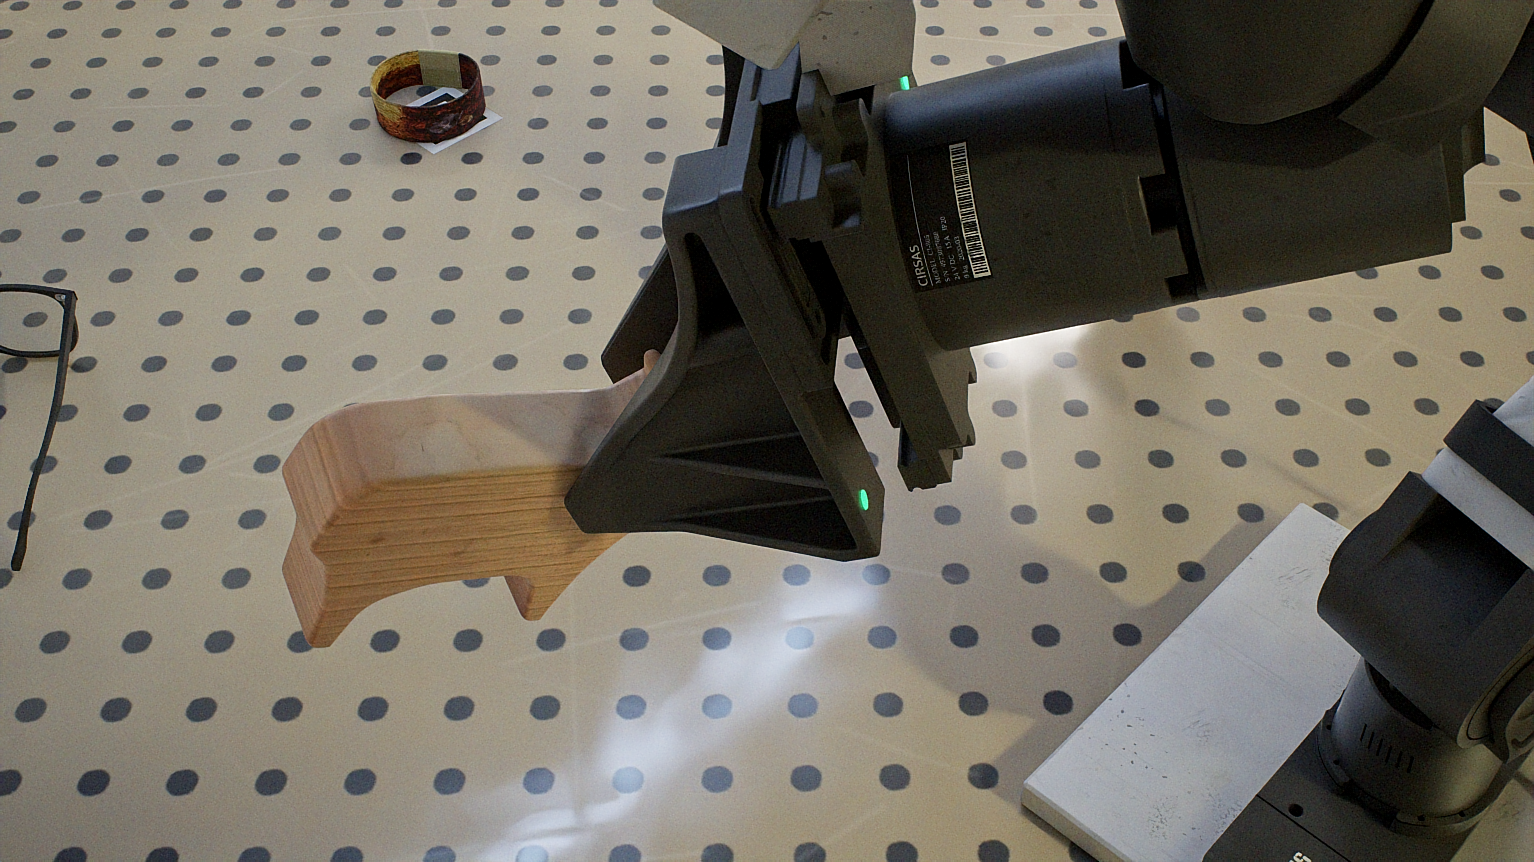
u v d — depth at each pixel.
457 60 1.011
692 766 0.670
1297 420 0.822
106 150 0.974
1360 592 0.559
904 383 0.338
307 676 0.700
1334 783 0.634
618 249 0.912
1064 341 0.862
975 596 0.737
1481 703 0.533
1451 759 0.592
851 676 0.704
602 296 0.883
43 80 1.028
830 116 0.317
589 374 0.838
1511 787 0.650
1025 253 0.322
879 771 0.670
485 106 1.010
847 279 0.320
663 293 0.410
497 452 0.380
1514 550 0.527
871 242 0.312
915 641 0.718
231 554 0.748
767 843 0.645
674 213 0.301
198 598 0.729
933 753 0.677
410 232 0.921
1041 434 0.812
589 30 1.077
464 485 0.374
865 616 0.728
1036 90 0.323
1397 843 0.620
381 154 0.974
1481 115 0.318
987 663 0.710
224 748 0.673
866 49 0.311
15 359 0.841
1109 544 0.761
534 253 0.908
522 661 0.707
